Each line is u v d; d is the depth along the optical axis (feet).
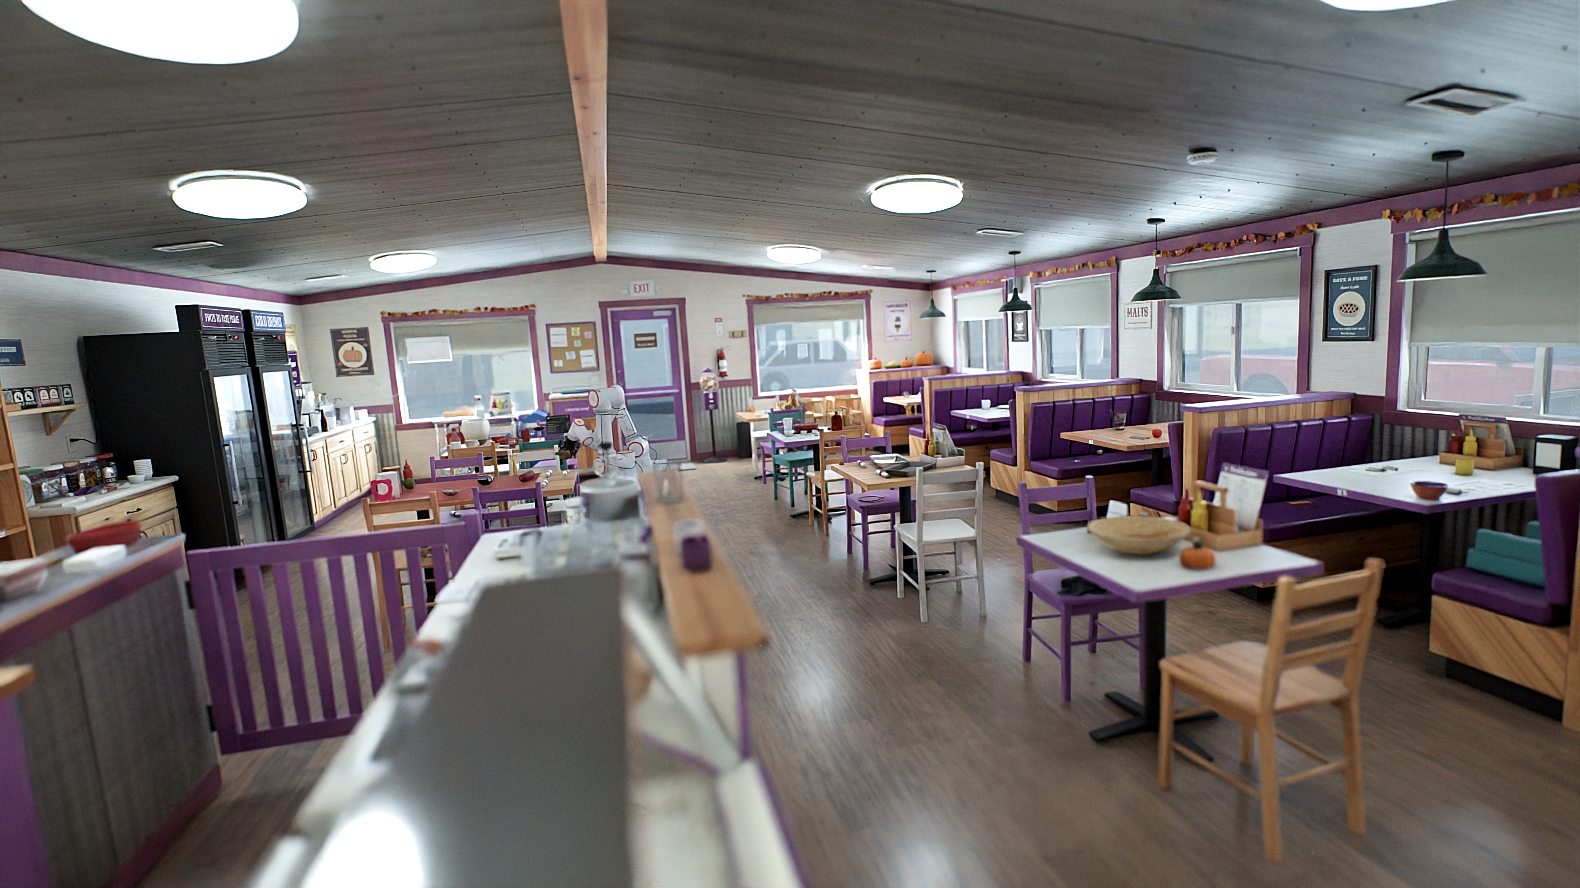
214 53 7.392
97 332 17.758
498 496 14.417
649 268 32.770
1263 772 7.512
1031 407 21.026
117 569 7.944
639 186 17.801
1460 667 10.728
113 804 7.953
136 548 8.553
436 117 11.315
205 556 9.490
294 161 12.374
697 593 5.458
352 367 30.456
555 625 3.451
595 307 32.428
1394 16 7.589
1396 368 14.948
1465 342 13.788
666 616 6.781
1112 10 7.820
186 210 14.314
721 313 33.743
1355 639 7.660
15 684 6.138
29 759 6.888
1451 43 8.131
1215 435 14.670
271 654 9.824
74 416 16.746
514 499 14.492
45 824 7.031
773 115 11.877
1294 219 16.837
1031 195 16.372
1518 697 10.053
